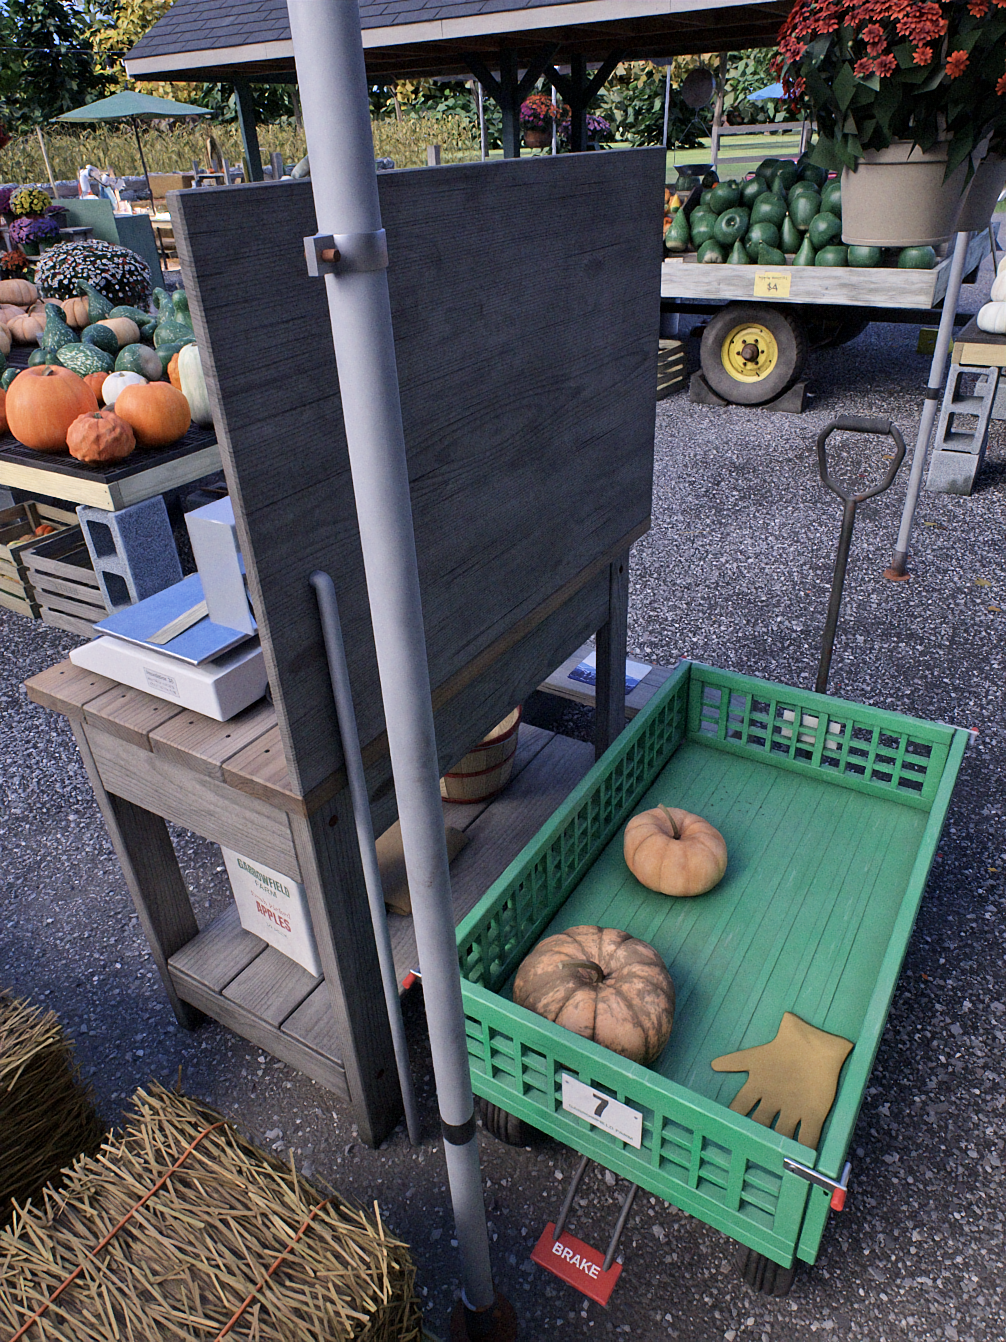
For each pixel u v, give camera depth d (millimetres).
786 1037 1354
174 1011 1818
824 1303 1366
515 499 1395
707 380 5667
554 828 1510
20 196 10376
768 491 4354
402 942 1726
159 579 2977
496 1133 1501
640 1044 1260
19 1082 1393
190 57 6025
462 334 1175
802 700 1830
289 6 513
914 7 1529
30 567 3316
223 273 835
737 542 3839
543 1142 1603
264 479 940
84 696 1357
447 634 1320
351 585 1104
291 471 971
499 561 1399
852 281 4765
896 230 1868
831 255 4802
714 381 5623
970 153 1748
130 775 1422
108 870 2260
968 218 2303
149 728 1274
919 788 2391
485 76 6034
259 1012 1601
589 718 2744
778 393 5466
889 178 1817
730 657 3023
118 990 1935
